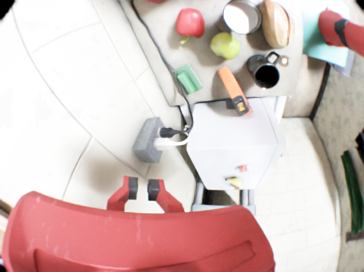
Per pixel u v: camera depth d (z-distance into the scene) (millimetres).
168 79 427
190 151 415
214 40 249
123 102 285
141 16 241
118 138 270
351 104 410
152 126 340
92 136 202
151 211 364
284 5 129
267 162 398
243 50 294
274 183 1021
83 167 178
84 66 167
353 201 300
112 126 253
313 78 840
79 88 167
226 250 65
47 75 99
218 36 239
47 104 110
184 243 62
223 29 256
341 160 614
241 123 408
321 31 149
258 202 978
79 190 162
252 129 379
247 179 540
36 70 76
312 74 812
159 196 111
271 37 196
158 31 285
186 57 351
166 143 320
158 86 452
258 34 239
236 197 1083
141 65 347
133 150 311
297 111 1271
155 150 335
